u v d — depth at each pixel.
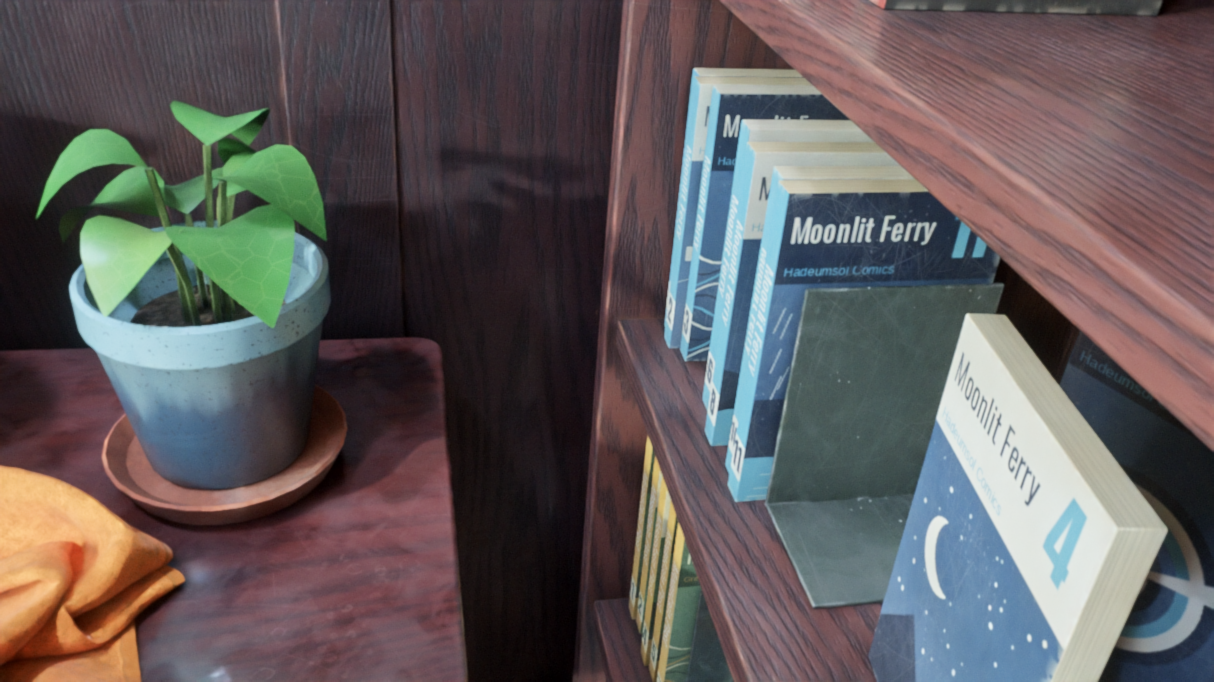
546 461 0.858
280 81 0.657
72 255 0.693
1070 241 0.215
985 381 0.347
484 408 0.819
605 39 0.680
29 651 0.469
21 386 0.667
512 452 0.847
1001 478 0.333
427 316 0.766
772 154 0.491
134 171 0.551
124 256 0.482
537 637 0.967
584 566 0.821
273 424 0.561
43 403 0.653
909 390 0.512
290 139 0.675
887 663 0.430
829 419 0.513
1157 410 0.395
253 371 0.528
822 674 0.444
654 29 0.596
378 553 0.559
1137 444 0.406
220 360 0.510
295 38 0.642
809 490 0.536
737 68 0.618
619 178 0.642
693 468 0.561
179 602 0.520
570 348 0.803
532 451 0.850
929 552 0.389
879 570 0.499
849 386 0.504
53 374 0.681
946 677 0.370
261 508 0.566
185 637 0.501
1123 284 0.199
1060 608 0.294
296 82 0.656
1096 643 0.290
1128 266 0.198
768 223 0.484
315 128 0.674
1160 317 0.190
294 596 0.528
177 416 0.533
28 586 0.492
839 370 0.498
